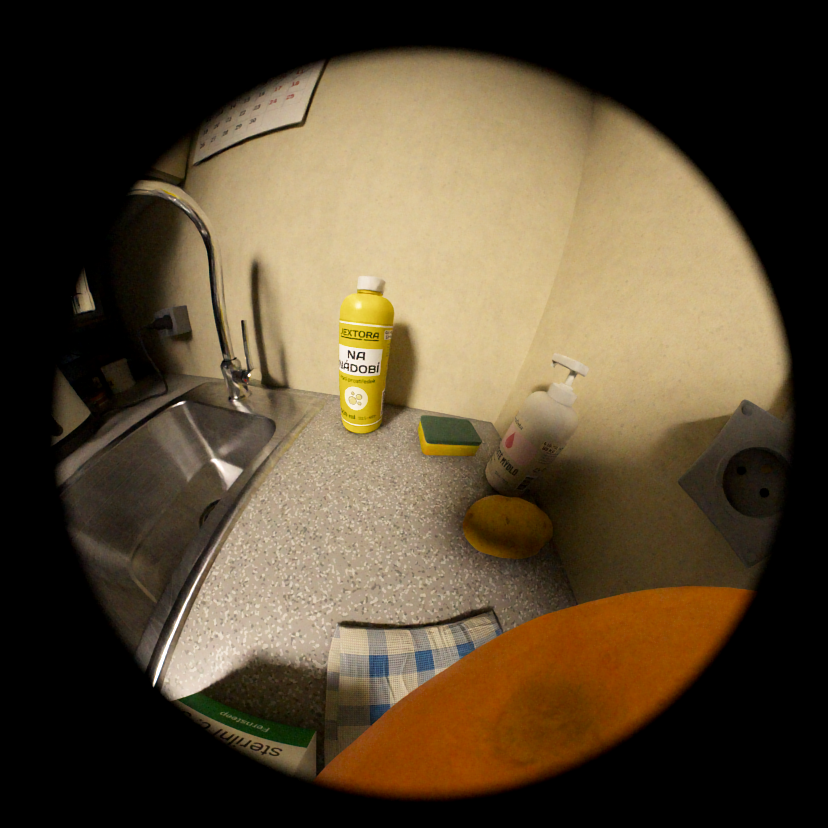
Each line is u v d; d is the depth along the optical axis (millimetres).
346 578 101
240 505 109
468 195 135
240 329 226
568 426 136
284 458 176
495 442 315
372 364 193
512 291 225
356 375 194
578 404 173
